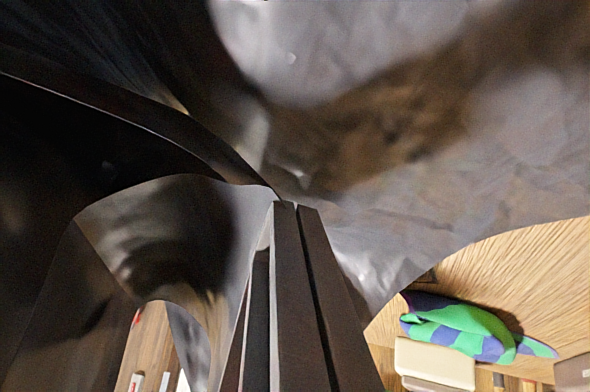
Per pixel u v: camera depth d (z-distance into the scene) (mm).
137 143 140
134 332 2215
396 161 121
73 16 118
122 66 123
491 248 197
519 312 281
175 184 92
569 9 78
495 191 143
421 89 96
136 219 97
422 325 352
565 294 226
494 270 223
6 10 127
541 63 90
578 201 137
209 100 103
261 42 80
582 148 114
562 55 88
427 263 192
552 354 369
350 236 184
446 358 468
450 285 268
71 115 144
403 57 87
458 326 281
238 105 99
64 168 100
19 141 94
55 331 80
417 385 481
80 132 152
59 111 142
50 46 140
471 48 87
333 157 112
